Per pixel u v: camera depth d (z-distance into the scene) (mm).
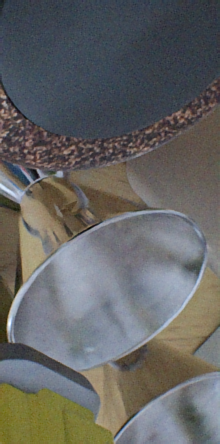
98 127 169
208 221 346
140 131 175
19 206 322
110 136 171
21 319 301
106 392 380
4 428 118
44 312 315
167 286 319
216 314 484
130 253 323
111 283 325
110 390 376
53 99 160
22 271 286
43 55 153
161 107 173
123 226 321
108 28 155
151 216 306
